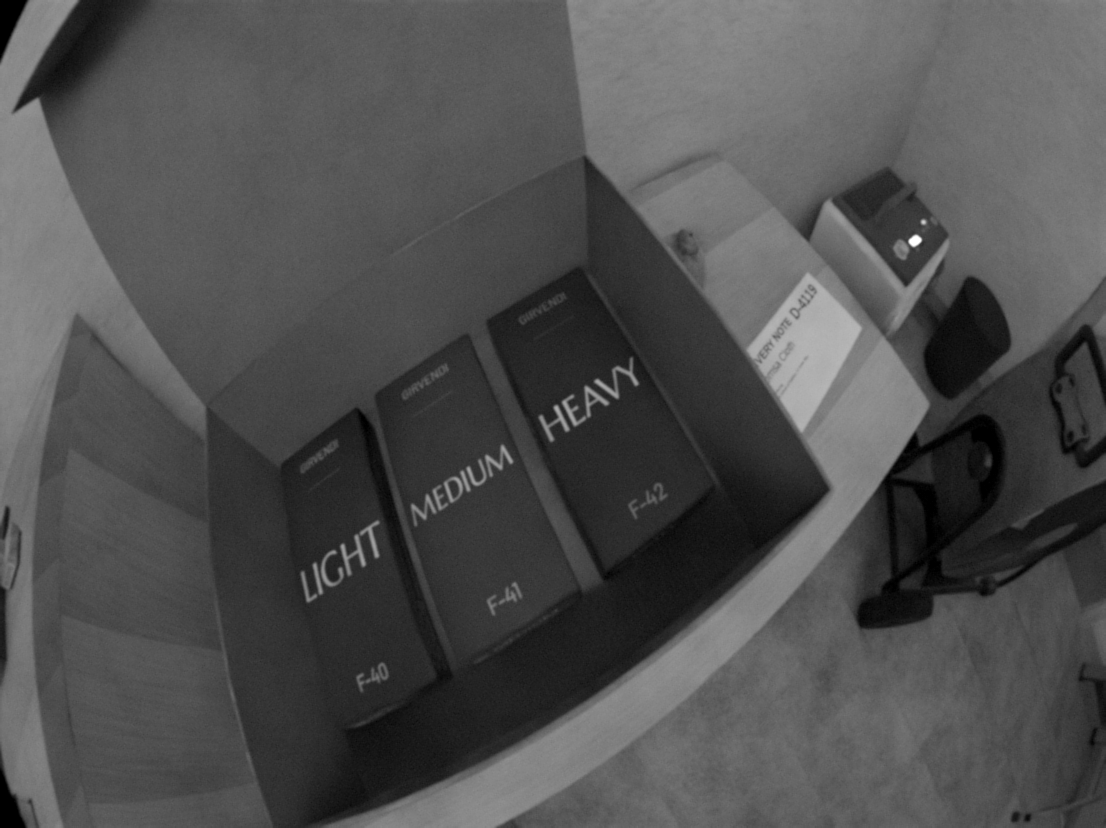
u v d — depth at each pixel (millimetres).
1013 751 543
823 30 500
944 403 1047
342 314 333
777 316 457
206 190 196
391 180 289
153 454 258
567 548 369
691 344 336
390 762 292
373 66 226
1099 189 322
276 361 314
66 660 73
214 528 243
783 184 791
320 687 302
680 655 330
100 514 159
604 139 482
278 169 228
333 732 284
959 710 673
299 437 392
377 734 303
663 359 400
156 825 87
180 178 175
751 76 519
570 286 425
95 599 126
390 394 387
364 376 399
